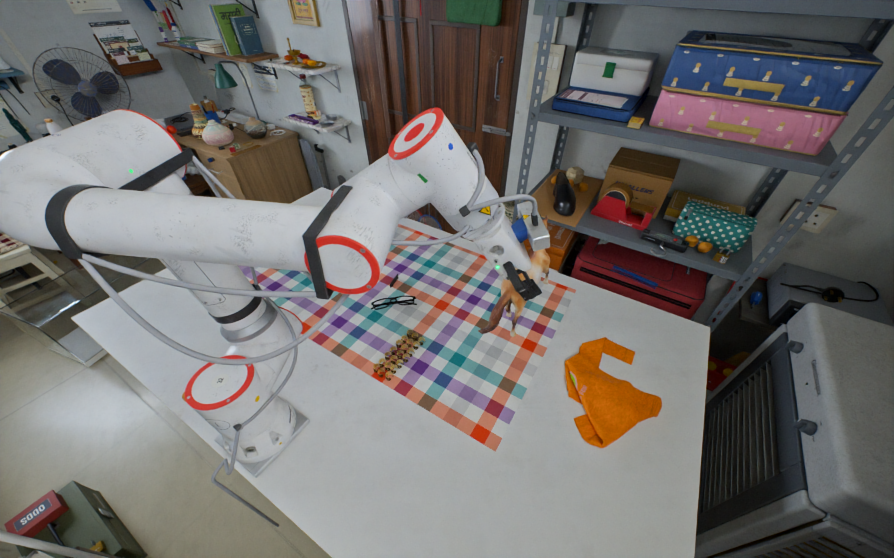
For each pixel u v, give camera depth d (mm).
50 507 1217
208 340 987
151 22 2572
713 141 914
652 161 1275
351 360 943
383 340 995
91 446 1559
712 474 1095
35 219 361
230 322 671
